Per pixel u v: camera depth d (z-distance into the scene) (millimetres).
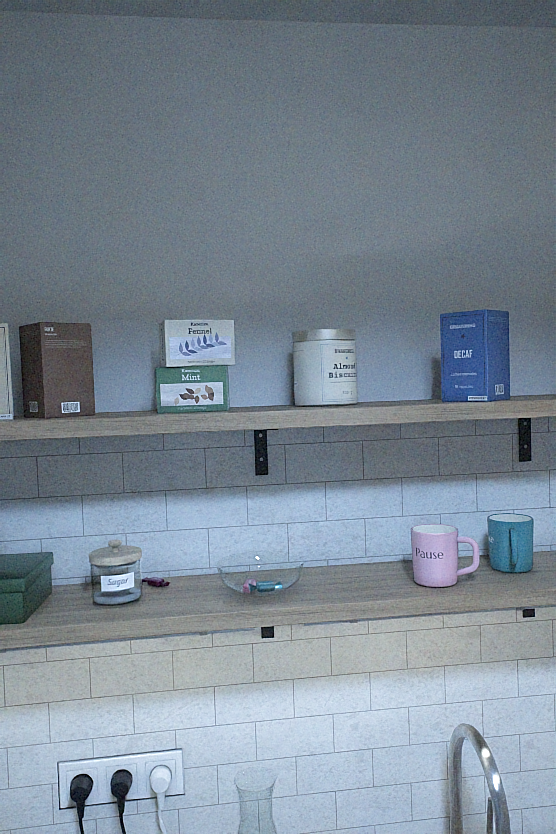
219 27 1269
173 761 1308
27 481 1255
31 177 1240
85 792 1259
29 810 1283
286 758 1340
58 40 1235
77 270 1257
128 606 1131
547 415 1135
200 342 1135
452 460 1355
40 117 1237
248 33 1276
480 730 1388
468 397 1159
